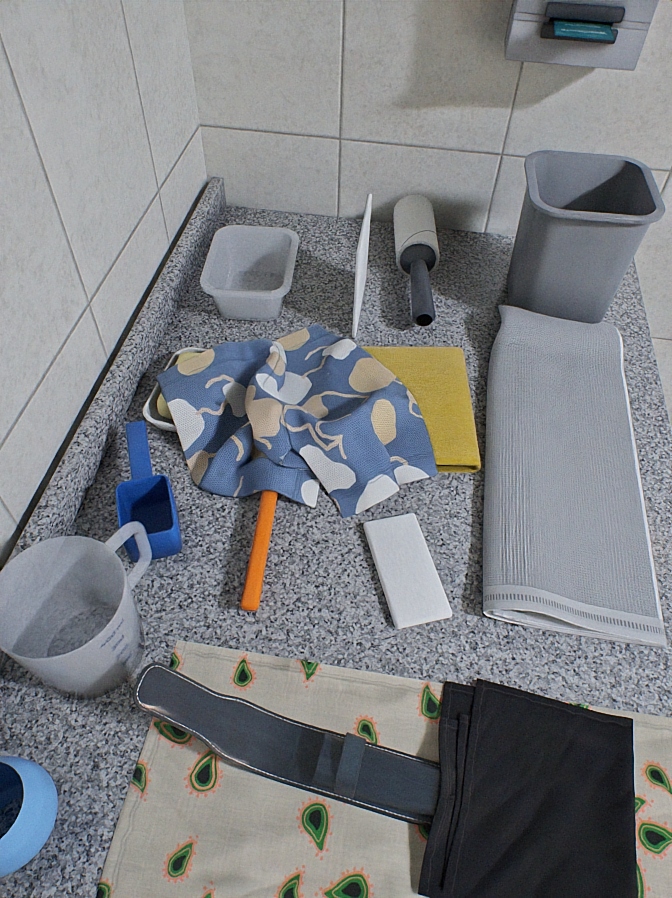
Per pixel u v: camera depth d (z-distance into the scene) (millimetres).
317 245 848
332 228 873
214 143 851
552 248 666
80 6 528
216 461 600
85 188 575
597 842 427
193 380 643
